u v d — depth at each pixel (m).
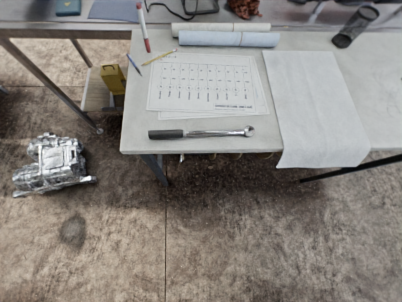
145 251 1.184
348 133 0.485
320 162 0.492
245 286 1.139
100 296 1.094
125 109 0.492
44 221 1.223
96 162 1.374
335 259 1.209
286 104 0.509
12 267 1.128
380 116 0.514
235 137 0.475
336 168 1.428
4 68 1.637
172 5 0.672
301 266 1.188
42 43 1.754
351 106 0.516
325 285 1.156
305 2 0.694
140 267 1.153
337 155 0.482
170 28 0.640
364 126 0.501
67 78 1.625
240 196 1.327
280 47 0.591
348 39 0.609
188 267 1.162
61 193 1.288
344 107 0.514
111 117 1.508
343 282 1.166
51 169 1.094
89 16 0.634
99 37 0.654
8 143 1.399
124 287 1.114
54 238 1.190
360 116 0.512
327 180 1.392
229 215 1.279
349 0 0.629
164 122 0.483
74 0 0.641
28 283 1.103
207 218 1.267
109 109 1.174
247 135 0.465
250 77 0.542
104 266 1.147
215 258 1.185
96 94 1.226
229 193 1.331
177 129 0.452
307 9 0.692
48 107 1.519
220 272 1.159
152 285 1.123
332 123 0.494
